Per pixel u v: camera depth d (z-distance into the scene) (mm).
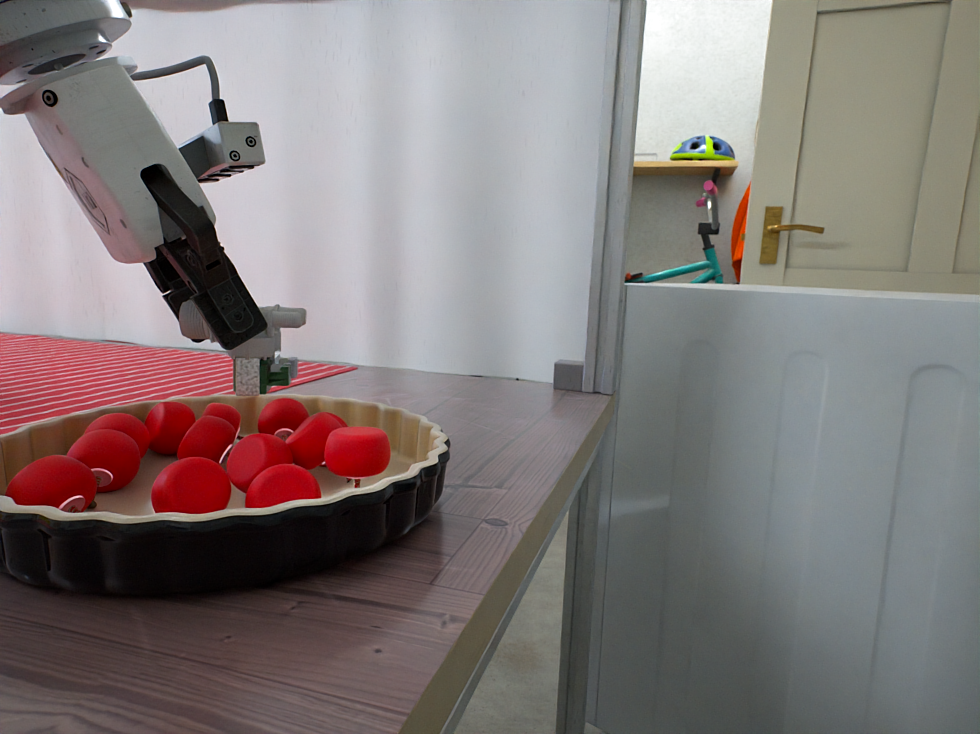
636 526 1100
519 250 903
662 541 1073
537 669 1464
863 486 883
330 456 383
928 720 866
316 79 954
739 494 987
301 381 832
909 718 882
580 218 859
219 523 292
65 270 1134
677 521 1057
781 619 970
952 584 833
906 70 1606
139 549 287
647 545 1091
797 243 1729
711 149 2494
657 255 2802
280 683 248
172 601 302
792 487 942
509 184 894
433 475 380
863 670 907
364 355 982
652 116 2730
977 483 807
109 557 289
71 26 344
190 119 1027
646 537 1091
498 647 1540
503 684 1407
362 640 277
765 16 2573
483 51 874
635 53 772
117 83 356
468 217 908
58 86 341
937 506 837
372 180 941
